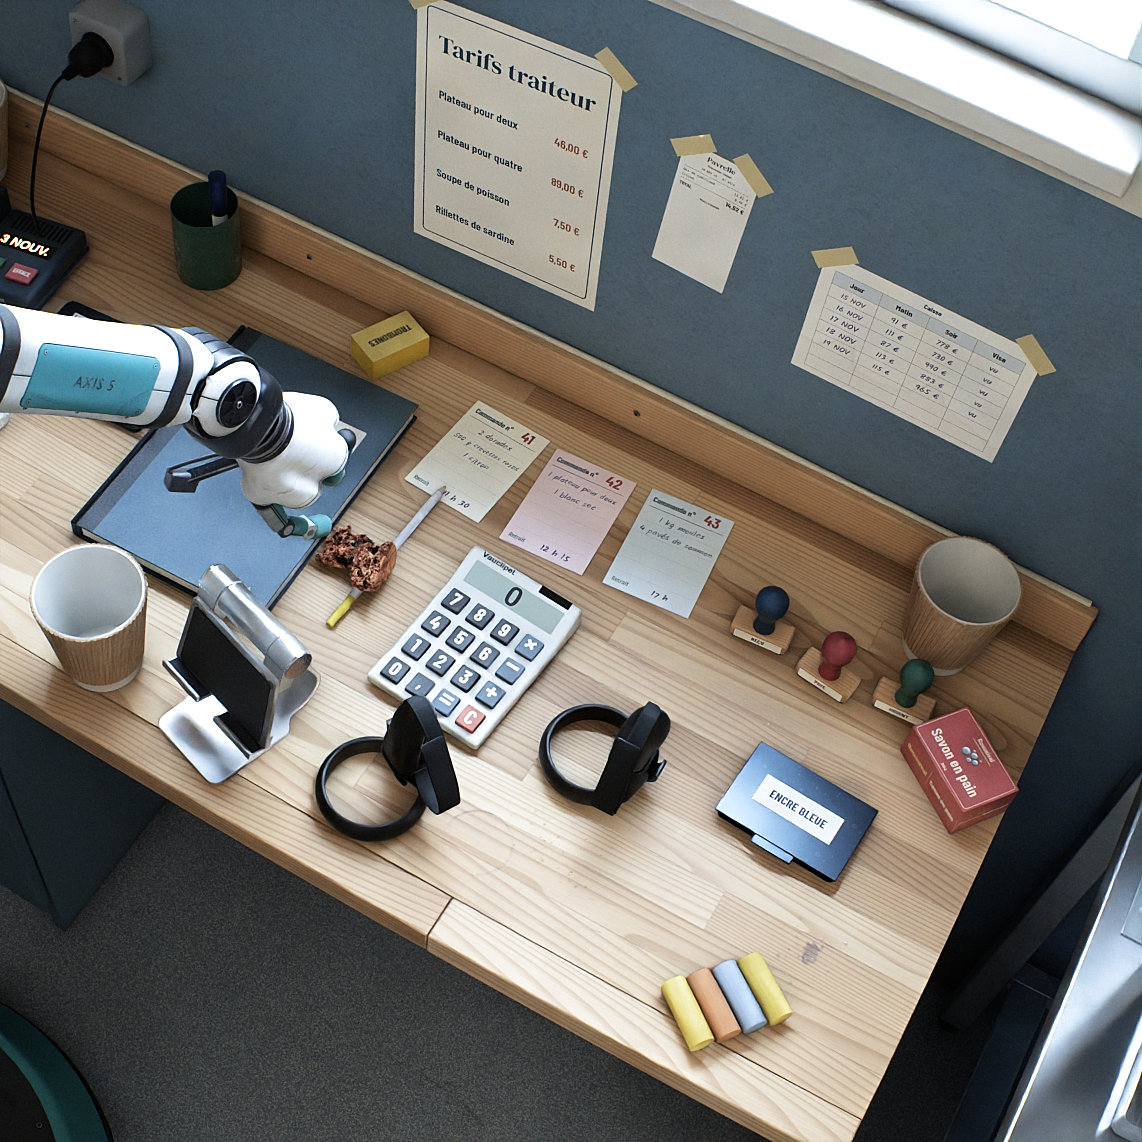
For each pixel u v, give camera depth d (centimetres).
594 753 152.0
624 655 158.2
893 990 141.8
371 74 156.7
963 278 139.7
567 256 161.8
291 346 172.5
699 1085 135.4
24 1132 178.2
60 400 110.9
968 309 141.9
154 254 181.2
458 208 164.4
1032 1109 128.5
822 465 165.5
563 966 140.1
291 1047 214.0
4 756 180.5
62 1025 211.9
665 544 165.8
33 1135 178.1
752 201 145.2
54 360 108.5
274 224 177.7
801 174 140.4
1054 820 188.6
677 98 141.0
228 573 141.4
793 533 168.5
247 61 163.7
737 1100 134.9
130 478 161.0
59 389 110.3
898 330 147.6
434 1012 218.9
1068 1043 132.0
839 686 156.6
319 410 138.8
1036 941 196.1
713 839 148.3
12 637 152.2
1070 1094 129.5
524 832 146.8
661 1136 212.5
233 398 124.6
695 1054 136.9
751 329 156.8
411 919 141.0
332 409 139.6
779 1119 134.4
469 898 142.7
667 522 167.4
